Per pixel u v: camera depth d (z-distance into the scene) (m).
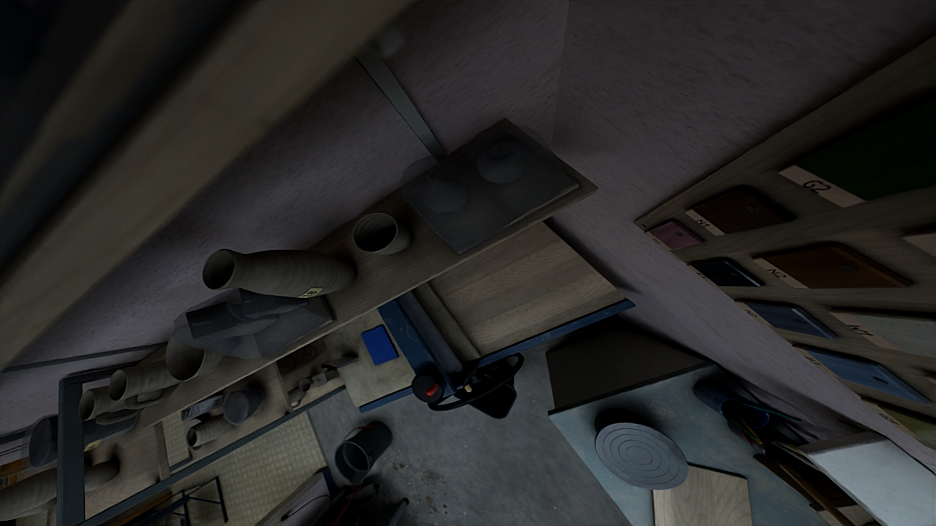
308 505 1.706
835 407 0.409
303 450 2.078
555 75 0.338
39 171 0.066
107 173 0.065
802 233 0.228
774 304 0.319
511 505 1.457
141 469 0.565
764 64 0.174
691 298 0.527
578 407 0.785
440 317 0.929
